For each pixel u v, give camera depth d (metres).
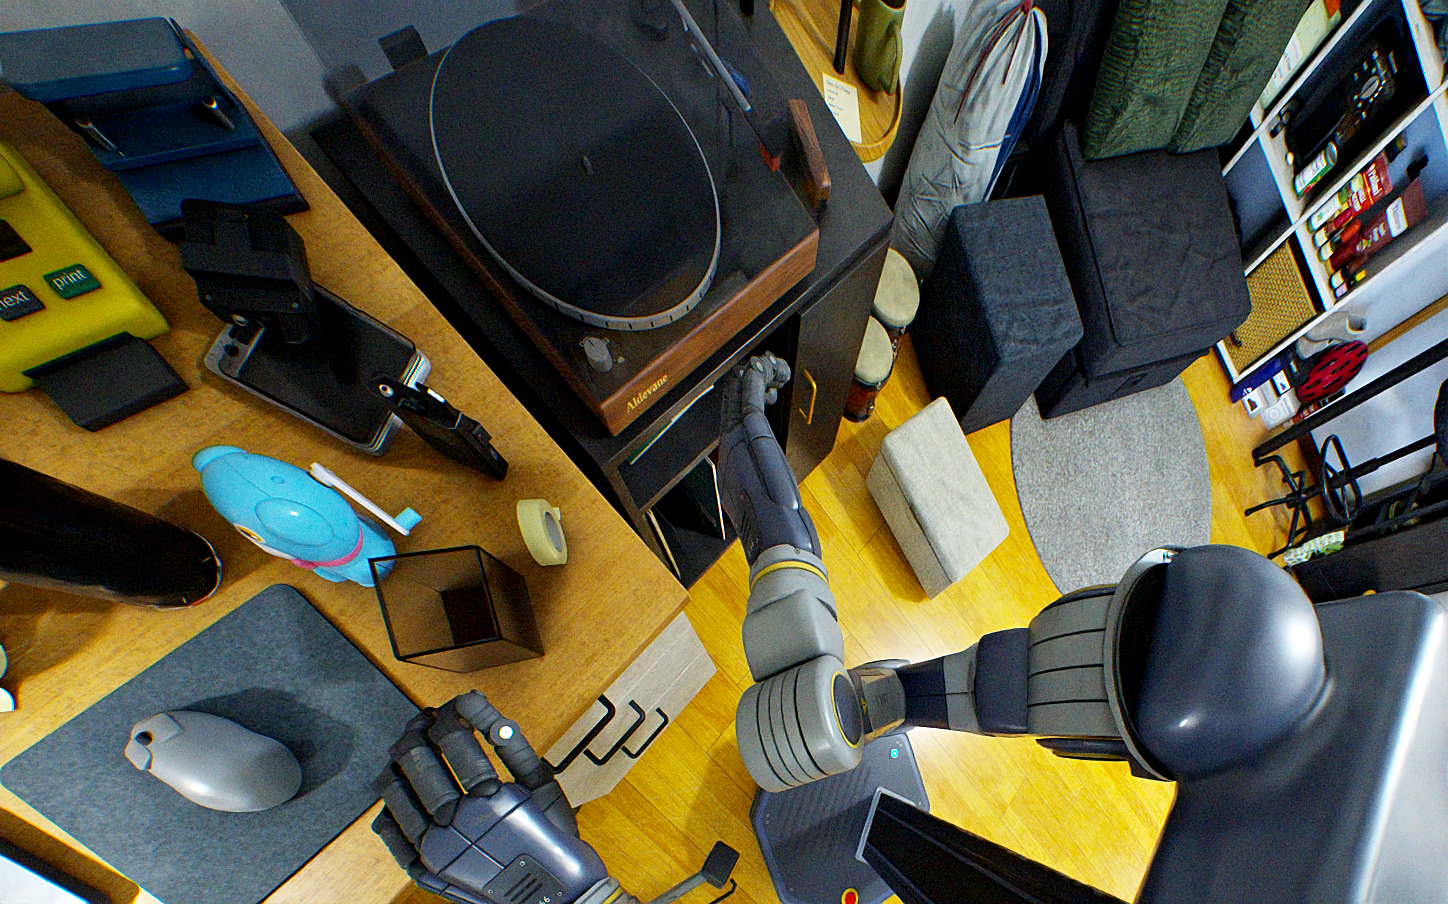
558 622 0.428
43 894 0.300
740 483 0.268
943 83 1.024
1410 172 1.543
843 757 0.224
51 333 0.299
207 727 0.323
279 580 0.356
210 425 0.344
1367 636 0.201
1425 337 1.817
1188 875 0.202
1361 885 0.160
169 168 0.330
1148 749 0.223
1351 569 2.084
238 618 0.345
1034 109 1.228
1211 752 0.201
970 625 1.479
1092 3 1.094
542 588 0.424
